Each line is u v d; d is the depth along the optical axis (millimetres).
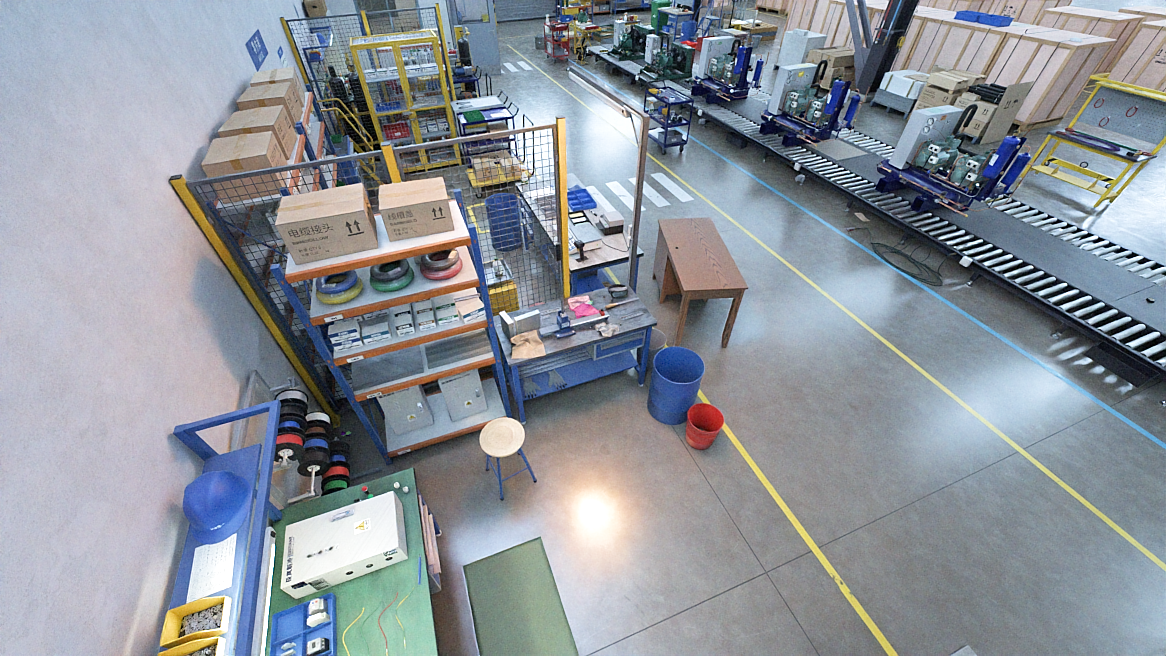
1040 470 3317
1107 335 3965
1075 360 4099
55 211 1512
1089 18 9760
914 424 3643
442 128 7297
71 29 1825
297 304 2353
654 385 3531
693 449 3530
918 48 9421
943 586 2773
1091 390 3843
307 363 3321
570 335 3362
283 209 2254
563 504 3229
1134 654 2481
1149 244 5445
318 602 2003
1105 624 2593
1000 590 2745
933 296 4812
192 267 2283
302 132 3427
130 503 1501
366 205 2366
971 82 7932
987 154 5089
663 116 7672
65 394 1367
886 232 5760
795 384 3979
